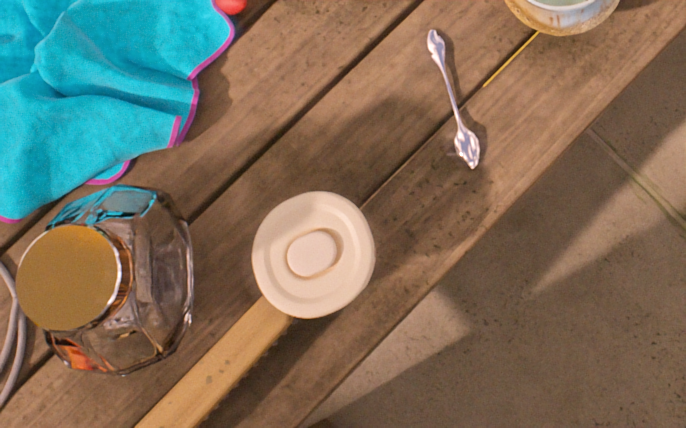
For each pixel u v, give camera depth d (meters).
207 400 0.686
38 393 0.725
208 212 0.757
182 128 0.770
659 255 1.484
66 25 0.756
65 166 0.754
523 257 1.485
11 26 0.787
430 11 0.796
